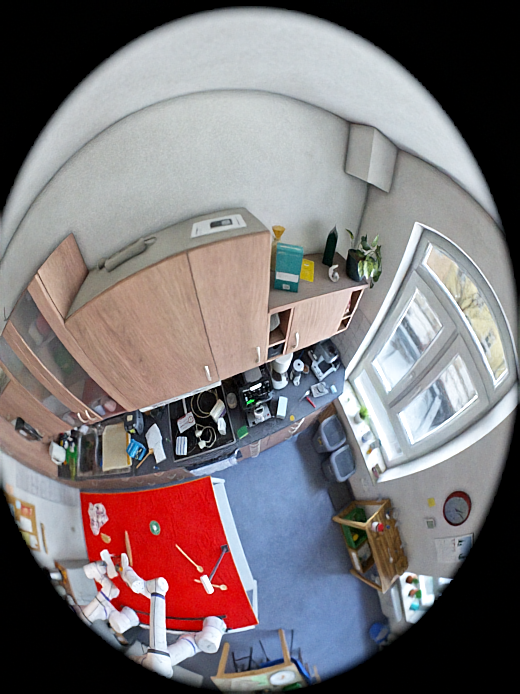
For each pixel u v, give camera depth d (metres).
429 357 0.730
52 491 0.748
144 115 0.252
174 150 0.419
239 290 0.631
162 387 0.841
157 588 0.442
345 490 1.692
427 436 0.753
